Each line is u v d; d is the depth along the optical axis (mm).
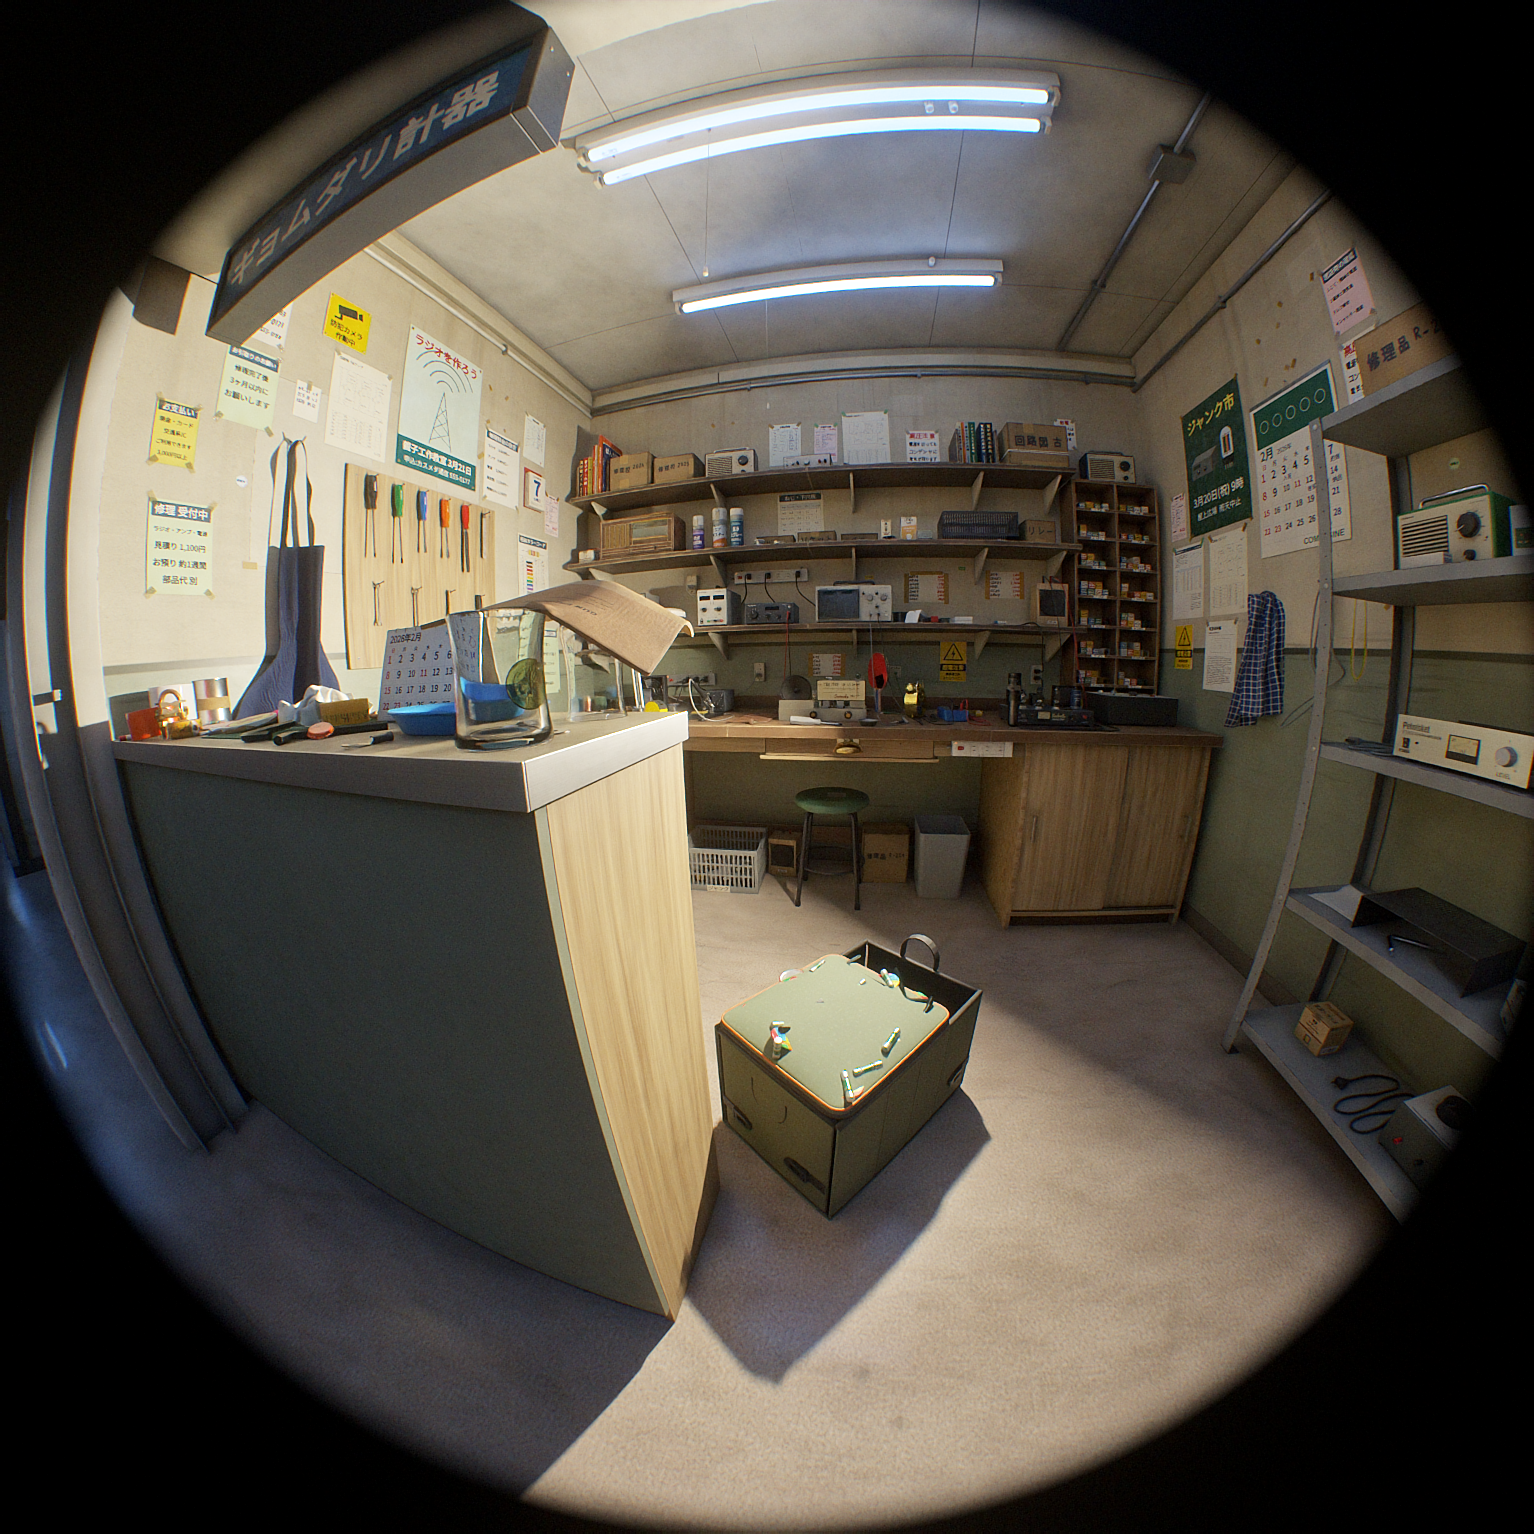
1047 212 944
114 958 483
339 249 438
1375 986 647
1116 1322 393
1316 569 887
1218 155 539
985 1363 388
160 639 617
